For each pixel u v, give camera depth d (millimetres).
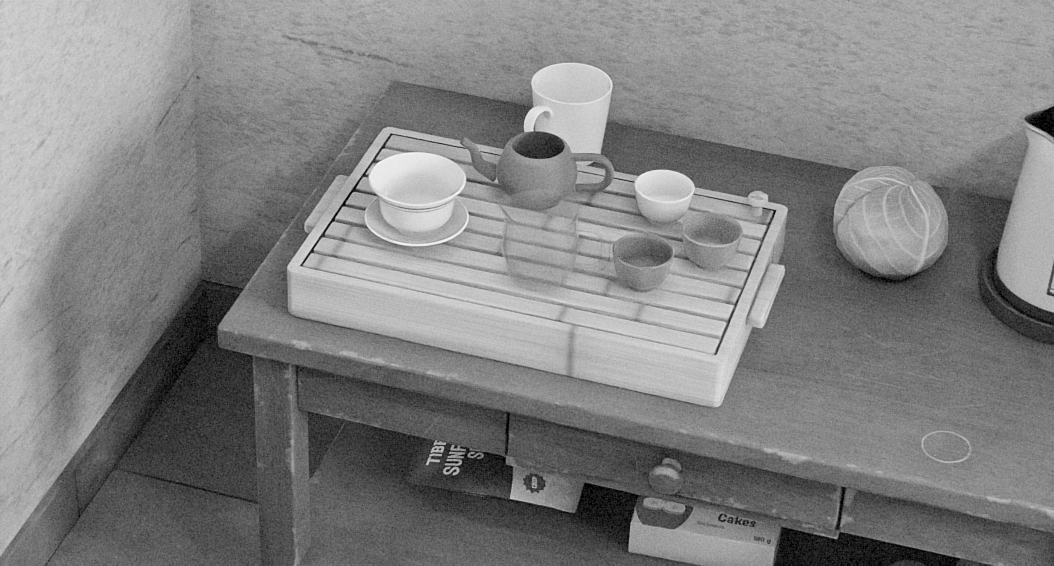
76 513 2870
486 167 2532
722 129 2789
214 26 2924
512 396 2375
